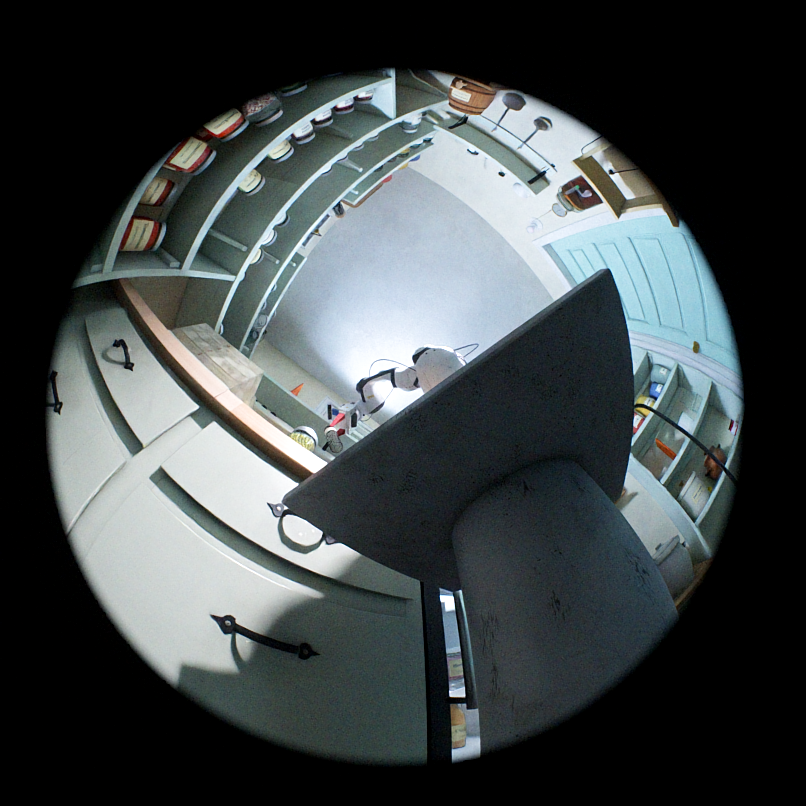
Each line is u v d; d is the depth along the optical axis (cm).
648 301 45.0
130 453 10.7
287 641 10.9
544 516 9.6
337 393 189.6
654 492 43.2
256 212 41.9
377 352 172.7
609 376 10.1
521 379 10.7
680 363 35.5
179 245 23.1
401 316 158.7
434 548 18.6
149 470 12.6
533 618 5.4
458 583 24.7
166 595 5.4
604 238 44.5
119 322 11.6
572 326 8.9
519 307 149.5
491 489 14.2
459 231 122.0
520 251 121.1
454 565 21.0
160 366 19.8
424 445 12.7
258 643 8.7
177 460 16.3
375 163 49.3
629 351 8.9
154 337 19.6
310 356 173.4
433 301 152.4
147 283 27.7
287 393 105.5
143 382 15.7
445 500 15.0
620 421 11.9
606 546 5.7
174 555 9.3
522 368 10.4
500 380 10.7
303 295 148.4
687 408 34.4
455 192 99.5
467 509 15.2
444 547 18.5
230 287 56.4
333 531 17.3
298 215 63.2
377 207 113.0
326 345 169.3
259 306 85.5
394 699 8.4
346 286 146.7
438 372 40.1
